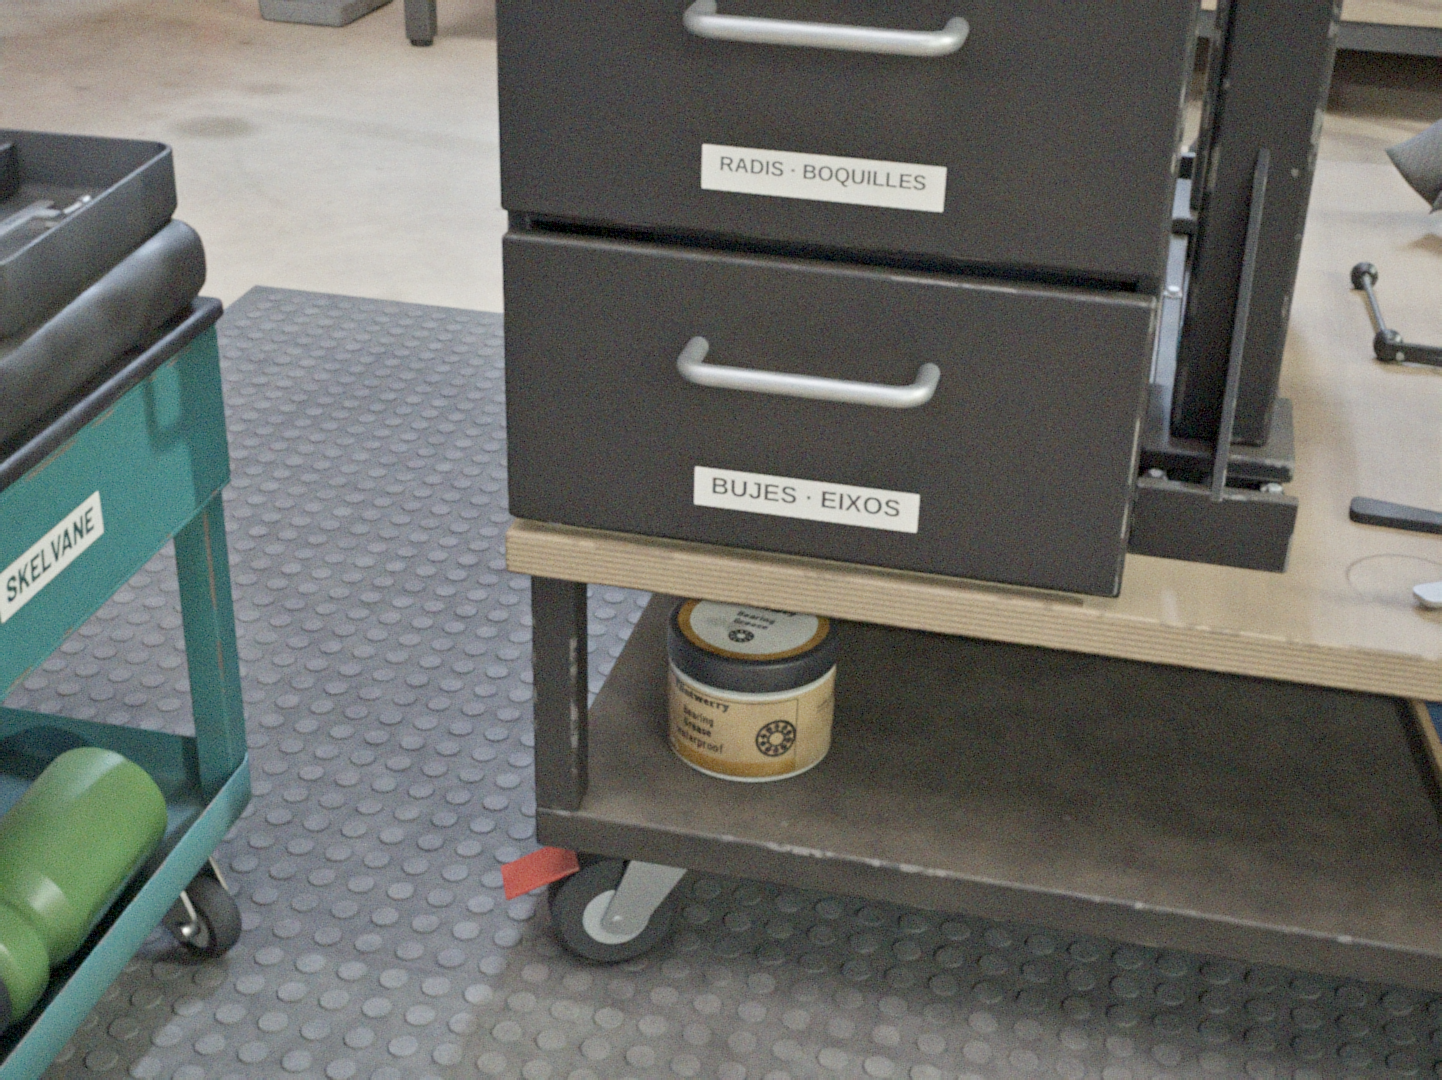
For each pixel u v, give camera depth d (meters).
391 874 1.256
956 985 1.177
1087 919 1.059
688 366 0.918
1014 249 0.892
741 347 0.944
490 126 2.708
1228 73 0.968
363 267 2.216
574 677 1.065
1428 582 1.002
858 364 0.935
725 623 1.136
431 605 1.553
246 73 2.908
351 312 2.090
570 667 1.061
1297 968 1.043
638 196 0.921
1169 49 0.838
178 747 1.190
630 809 1.110
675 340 0.950
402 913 1.223
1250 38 0.958
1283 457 1.042
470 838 1.292
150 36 3.080
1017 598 0.975
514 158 0.927
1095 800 1.130
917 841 1.091
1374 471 1.115
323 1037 1.123
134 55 2.979
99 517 0.957
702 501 0.986
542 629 1.054
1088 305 0.896
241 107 2.754
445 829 1.299
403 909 1.226
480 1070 1.104
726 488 0.979
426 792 1.333
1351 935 1.031
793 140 0.893
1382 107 2.923
